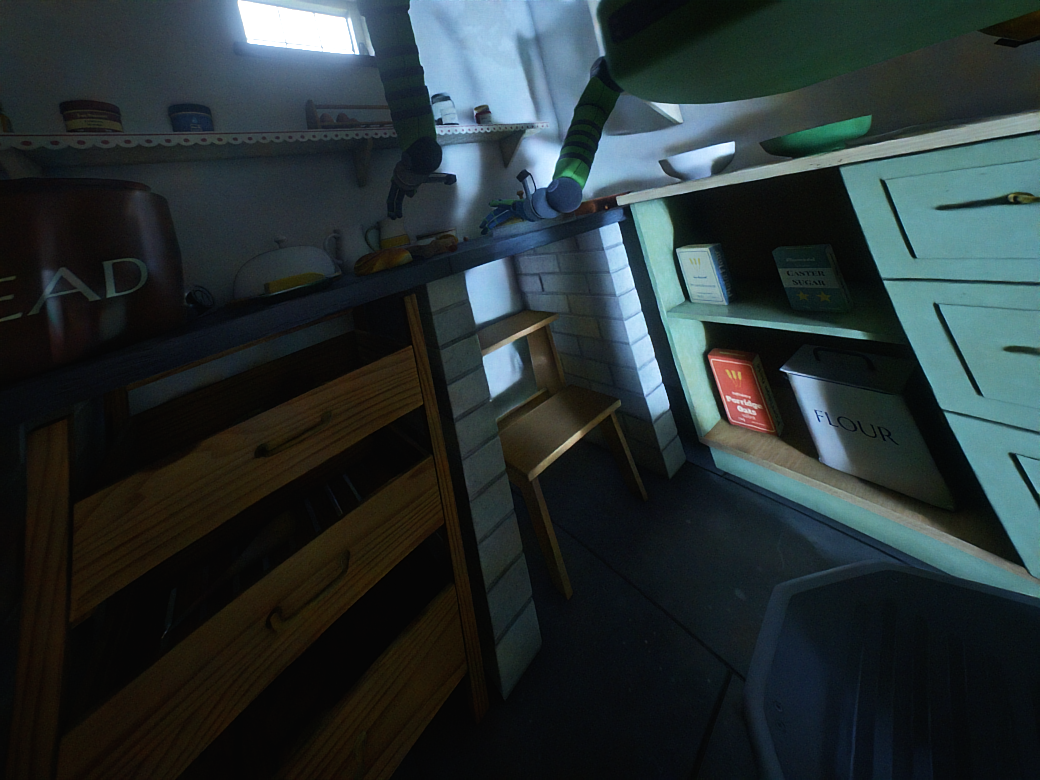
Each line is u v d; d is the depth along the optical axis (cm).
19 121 94.5
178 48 112.6
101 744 56.3
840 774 48.5
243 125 117.1
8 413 52.1
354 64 139.3
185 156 103.6
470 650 81.2
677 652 82.9
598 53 174.7
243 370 106.0
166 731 59.0
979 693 53.4
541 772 73.4
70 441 58.0
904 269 81.1
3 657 57.8
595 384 137.6
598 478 126.5
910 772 48.6
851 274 119.3
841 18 33.3
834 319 96.3
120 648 72.2
